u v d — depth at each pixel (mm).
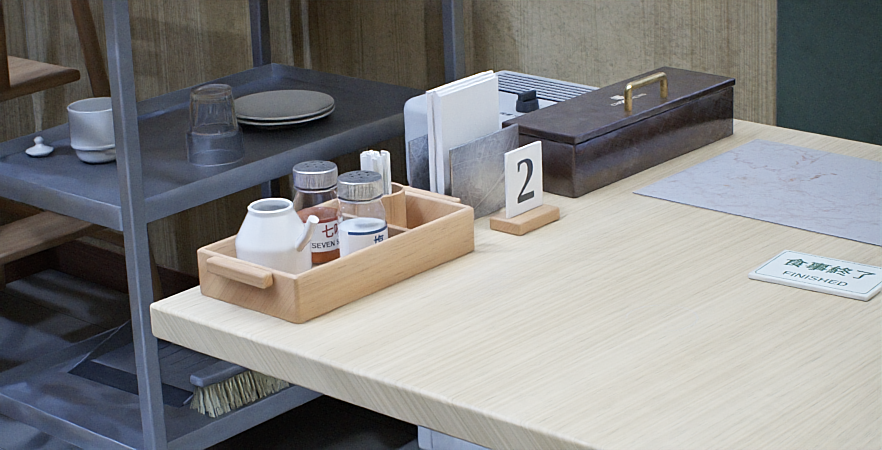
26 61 3365
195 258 3572
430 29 3017
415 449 3013
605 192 1831
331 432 3088
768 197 1789
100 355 2971
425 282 1619
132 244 2472
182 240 3584
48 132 2859
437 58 3023
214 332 1549
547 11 2847
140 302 2496
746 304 1536
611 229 1727
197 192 2569
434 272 1641
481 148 1756
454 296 1584
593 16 2790
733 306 1533
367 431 3086
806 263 1605
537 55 2882
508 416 1353
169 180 2652
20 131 3789
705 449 1285
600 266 1636
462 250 1675
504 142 1781
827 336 1463
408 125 2676
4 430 3144
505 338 1492
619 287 1586
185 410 2769
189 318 1568
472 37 2961
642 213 1766
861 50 2401
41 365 2929
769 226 1715
